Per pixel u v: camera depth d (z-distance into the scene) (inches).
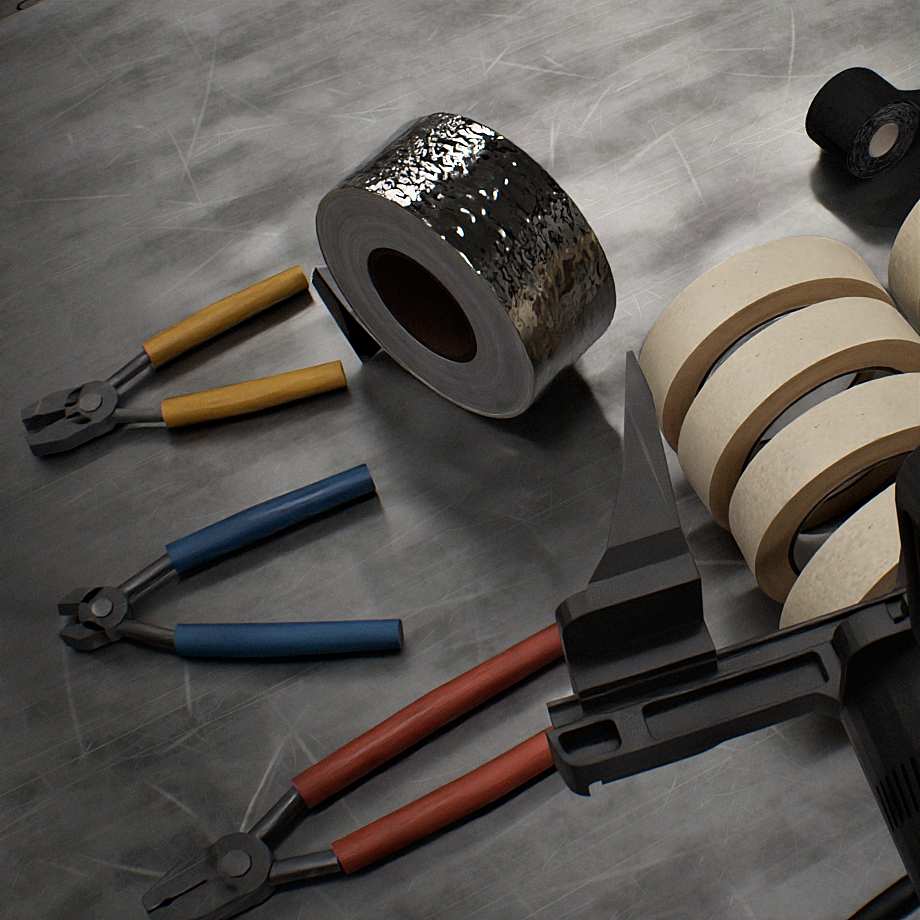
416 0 38.07
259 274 32.15
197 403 29.21
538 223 26.63
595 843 23.45
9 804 24.09
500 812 23.88
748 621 26.07
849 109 32.03
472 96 35.53
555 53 36.37
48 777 24.44
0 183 34.55
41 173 34.69
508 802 24.00
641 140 34.22
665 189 33.16
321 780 23.82
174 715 25.24
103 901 22.90
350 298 29.61
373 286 28.68
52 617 26.64
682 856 23.22
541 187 26.85
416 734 24.48
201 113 35.73
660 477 13.98
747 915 22.49
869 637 12.15
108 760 24.66
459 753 24.63
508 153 26.95
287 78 36.38
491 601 26.60
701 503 27.76
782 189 32.96
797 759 24.26
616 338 30.48
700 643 12.90
